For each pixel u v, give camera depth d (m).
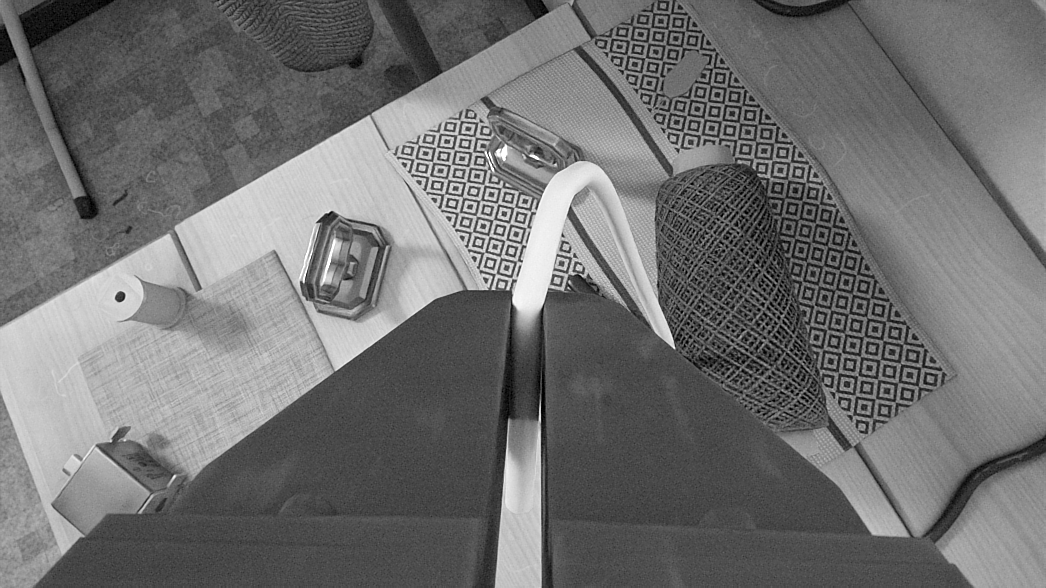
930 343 0.353
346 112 1.220
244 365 0.389
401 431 0.078
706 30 0.395
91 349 0.401
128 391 0.394
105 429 0.392
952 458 0.344
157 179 1.236
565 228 0.384
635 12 0.403
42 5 1.243
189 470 0.382
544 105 0.397
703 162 0.333
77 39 1.304
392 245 0.394
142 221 1.225
